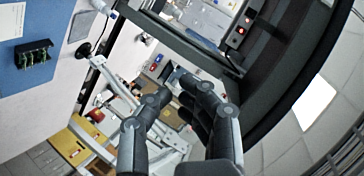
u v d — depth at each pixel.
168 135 0.454
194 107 0.147
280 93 0.254
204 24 3.478
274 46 0.436
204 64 0.598
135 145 0.103
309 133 1.012
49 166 1.605
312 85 1.469
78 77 0.754
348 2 0.195
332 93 1.053
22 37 0.385
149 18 0.700
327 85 1.200
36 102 0.545
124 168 0.084
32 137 0.606
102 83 1.062
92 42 0.716
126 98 0.546
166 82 4.275
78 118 2.778
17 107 0.453
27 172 1.300
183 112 0.164
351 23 1.235
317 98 1.242
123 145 0.104
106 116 3.833
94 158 2.323
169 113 4.219
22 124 0.507
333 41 0.207
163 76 4.294
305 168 0.712
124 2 0.735
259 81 0.397
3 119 0.400
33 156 1.603
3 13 0.308
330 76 1.231
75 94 0.809
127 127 0.120
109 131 3.435
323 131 0.853
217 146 0.084
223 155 0.074
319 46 0.222
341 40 1.319
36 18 0.404
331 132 0.750
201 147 3.354
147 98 0.155
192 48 0.617
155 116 0.143
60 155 1.919
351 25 1.223
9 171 1.136
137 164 0.088
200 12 3.511
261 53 0.511
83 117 2.862
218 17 3.371
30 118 0.544
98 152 0.873
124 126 0.122
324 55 0.214
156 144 1.119
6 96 0.390
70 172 1.681
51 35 0.482
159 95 0.160
